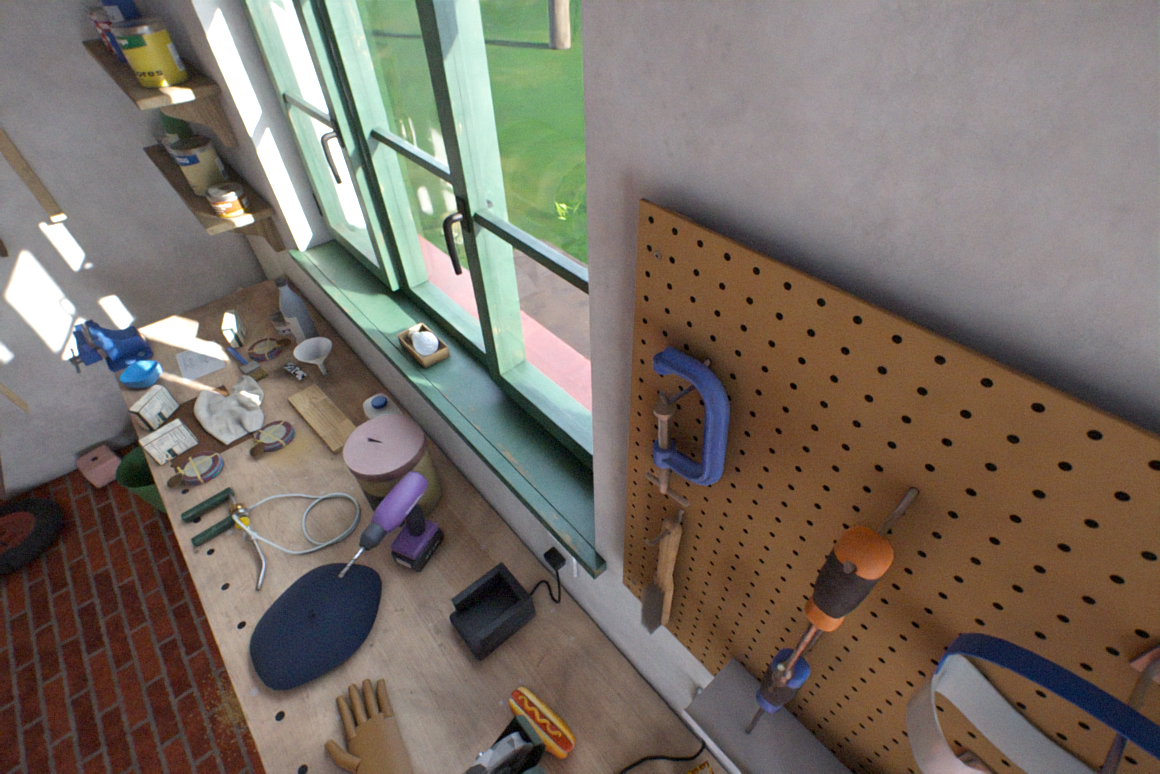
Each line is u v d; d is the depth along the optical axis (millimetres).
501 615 1152
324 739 1077
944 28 263
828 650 547
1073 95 240
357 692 1124
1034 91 249
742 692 689
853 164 325
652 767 1029
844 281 366
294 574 1324
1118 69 226
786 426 441
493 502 1415
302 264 1711
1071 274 271
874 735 557
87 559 2350
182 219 2452
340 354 1896
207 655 2054
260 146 1547
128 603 2206
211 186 1830
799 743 649
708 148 397
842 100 313
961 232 299
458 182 922
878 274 346
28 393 2416
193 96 1498
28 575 2305
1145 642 307
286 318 1785
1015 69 250
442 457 1564
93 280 2358
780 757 640
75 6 1923
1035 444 301
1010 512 331
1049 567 329
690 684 955
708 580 670
